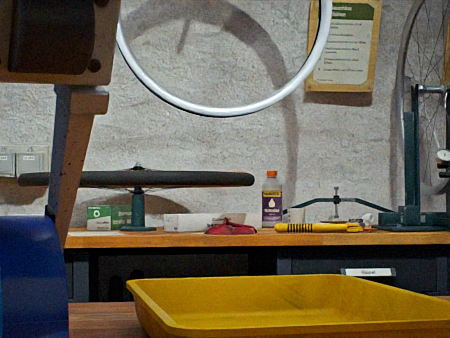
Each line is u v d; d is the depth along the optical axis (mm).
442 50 2908
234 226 2300
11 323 364
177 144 2886
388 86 2920
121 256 2911
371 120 2947
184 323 654
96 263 2631
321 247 2251
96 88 387
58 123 403
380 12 2783
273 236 2205
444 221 2377
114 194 2887
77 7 342
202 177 2211
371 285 637
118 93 2821
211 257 2939
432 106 2958
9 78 354
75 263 2175
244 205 2951
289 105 2894
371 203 2871
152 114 2851
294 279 702
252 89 2861
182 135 2876
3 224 391
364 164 2979
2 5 340
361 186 2987
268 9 2786
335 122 2930
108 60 370
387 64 2900
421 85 2487
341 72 2838
